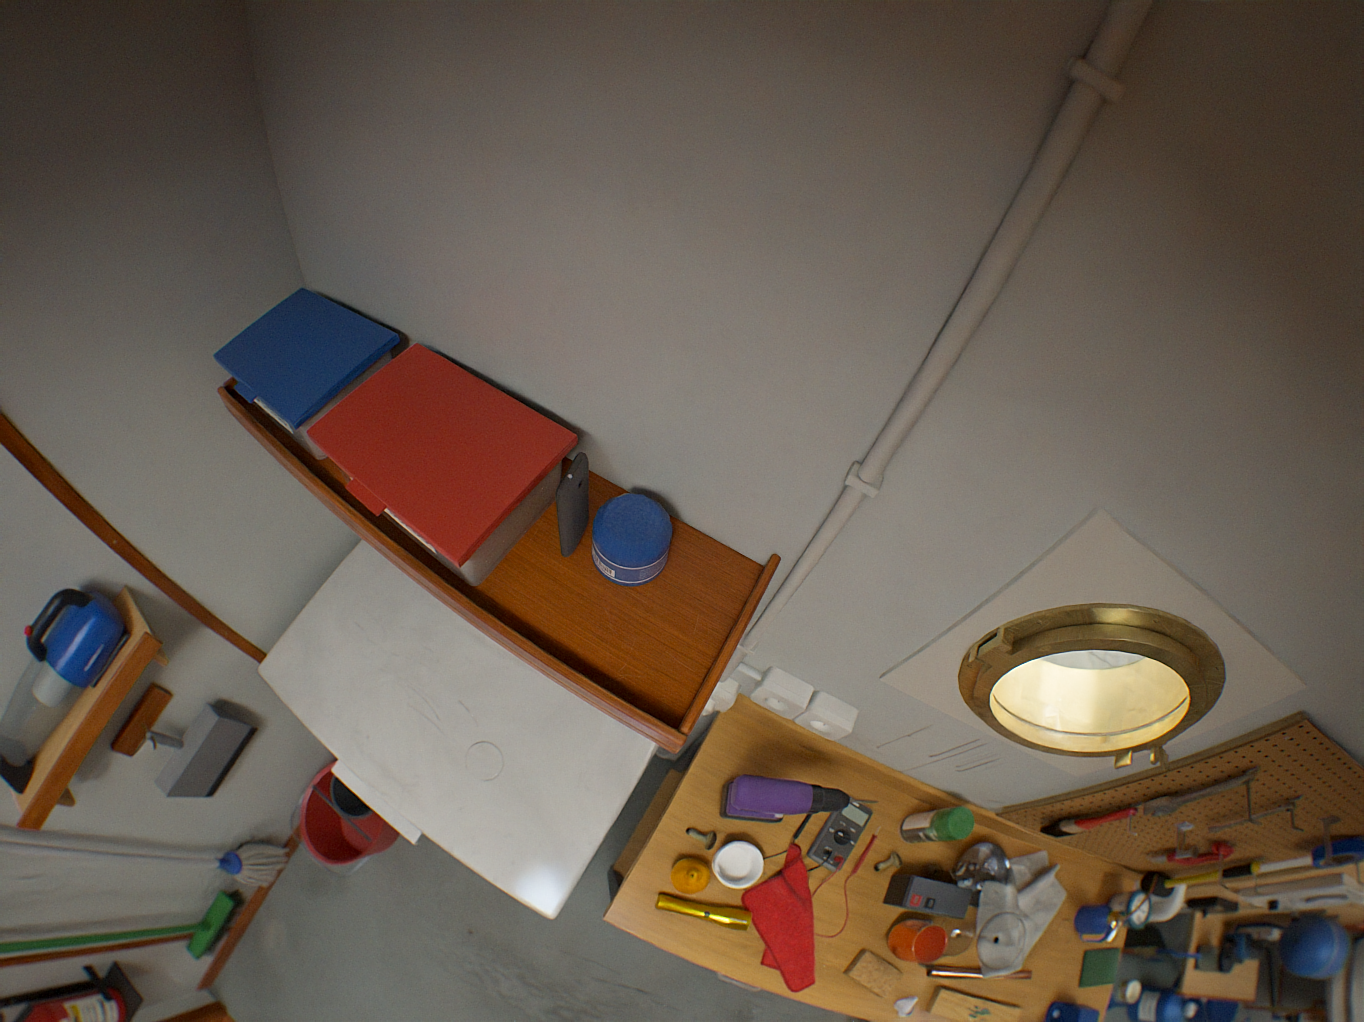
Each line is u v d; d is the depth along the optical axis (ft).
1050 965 2.374
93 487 1.343
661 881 2.591
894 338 1.130
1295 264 0.478
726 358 1.411
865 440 1.385
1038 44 0.527
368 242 1.718
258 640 2.916
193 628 2.252
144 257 1.201
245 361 1.684
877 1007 2.218
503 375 1.945
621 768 3.123
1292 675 0.963
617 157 1.085
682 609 1.853
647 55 0.853
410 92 1.106
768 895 2.616
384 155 1.337
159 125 0.939
